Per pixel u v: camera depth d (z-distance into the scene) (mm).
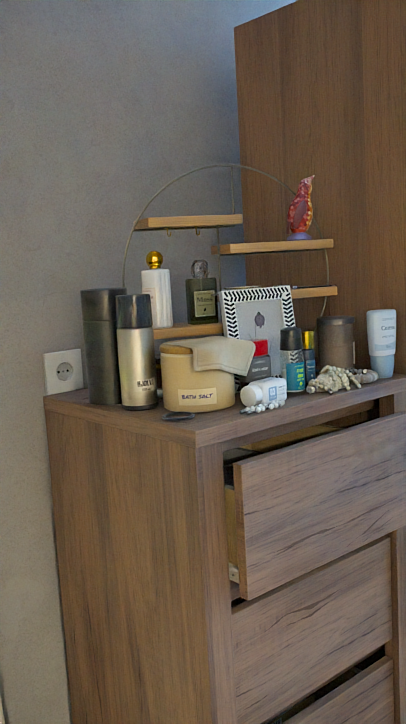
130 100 1524
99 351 1141
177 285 1641
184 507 989
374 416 1316
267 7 1761
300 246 1276
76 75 1437
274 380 1093
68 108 1431
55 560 1486
